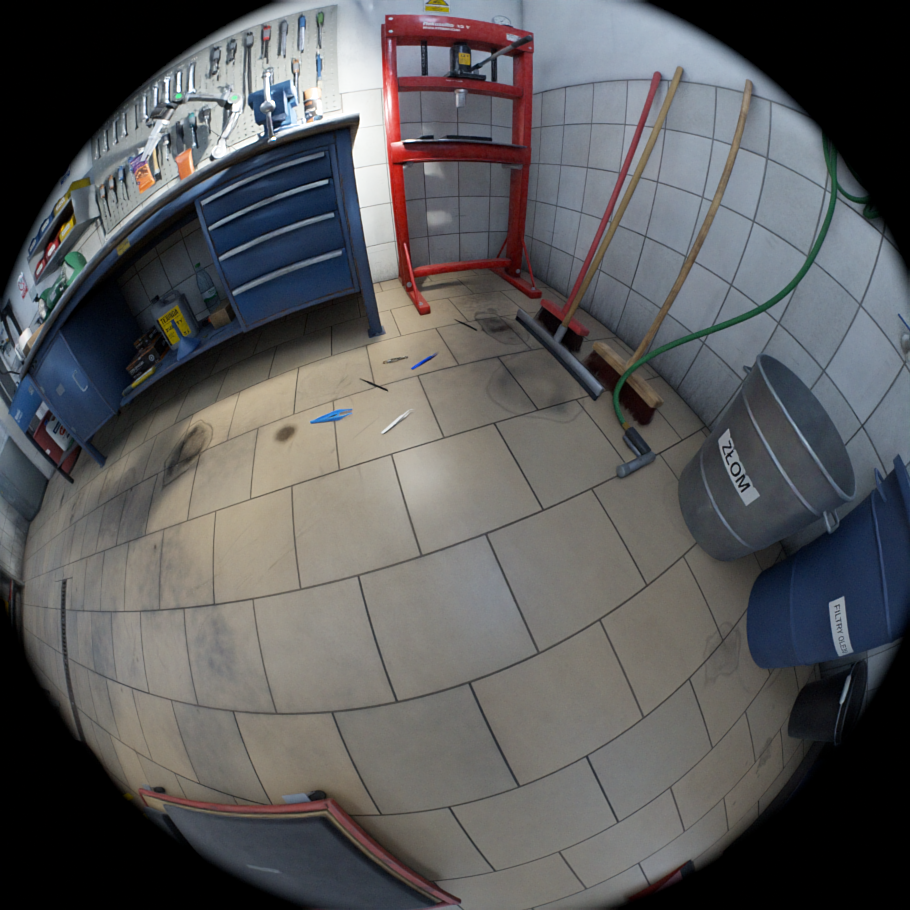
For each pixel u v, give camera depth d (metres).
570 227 1.034
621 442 0.733
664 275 0.716
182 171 0.266
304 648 0.428
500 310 1.185
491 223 1.367
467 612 0.493
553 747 0.307
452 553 0.567
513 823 0.184
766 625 0.296
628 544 0.558
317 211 0.603
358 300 1.316
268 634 0.433
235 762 0.195
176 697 0.249
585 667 0.408
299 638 0.440
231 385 0.947
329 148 0.440
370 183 0.964
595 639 0.441
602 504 0.623
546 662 0.424
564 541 0.574
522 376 0.897
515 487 0.658
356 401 0.840
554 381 0.884
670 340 0.820
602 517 0.603
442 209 1.218
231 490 0.647
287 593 0.497
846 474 0.182
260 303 0.756
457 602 0.506
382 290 1.381
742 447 0.376
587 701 0.362
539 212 1.169
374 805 0.211
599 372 0.854
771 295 0.357
